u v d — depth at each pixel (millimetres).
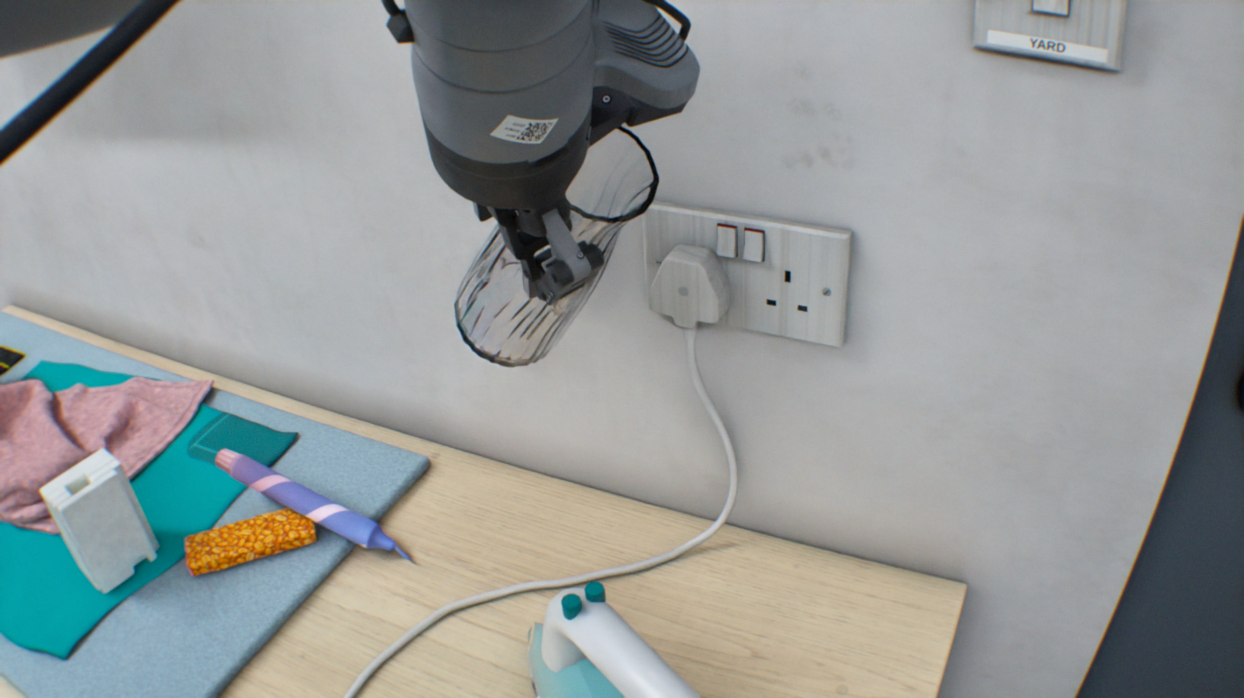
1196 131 454
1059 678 715
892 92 532
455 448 896
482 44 307
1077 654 693
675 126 611
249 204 845
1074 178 506
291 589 727
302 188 800
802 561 740
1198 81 439
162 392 968
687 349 675
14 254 1150
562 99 356
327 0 676
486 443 870
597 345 744
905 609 687
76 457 835
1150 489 586
